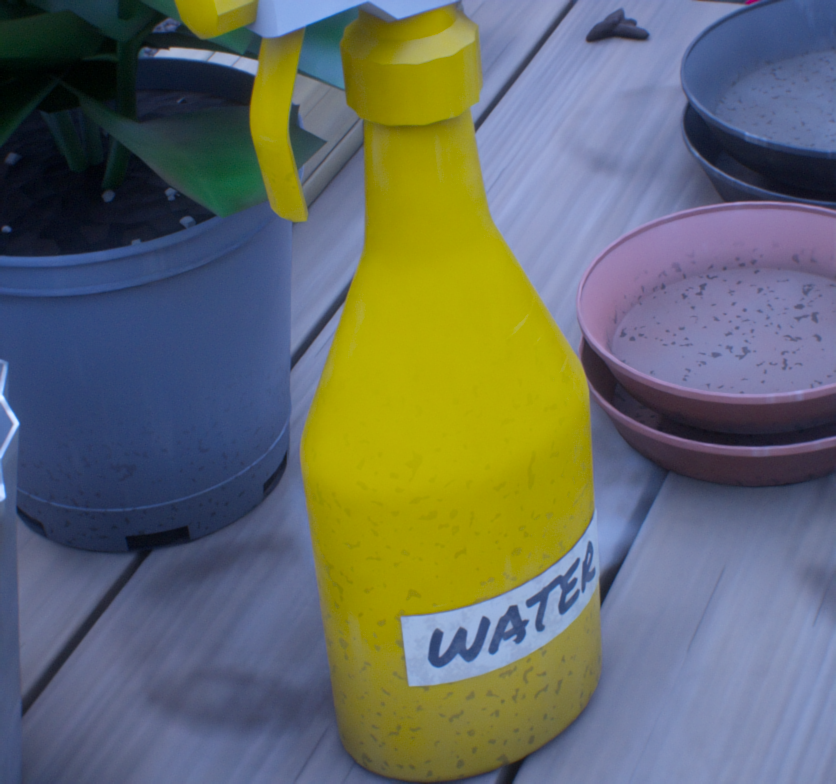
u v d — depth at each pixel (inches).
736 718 24.84
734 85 35.76
